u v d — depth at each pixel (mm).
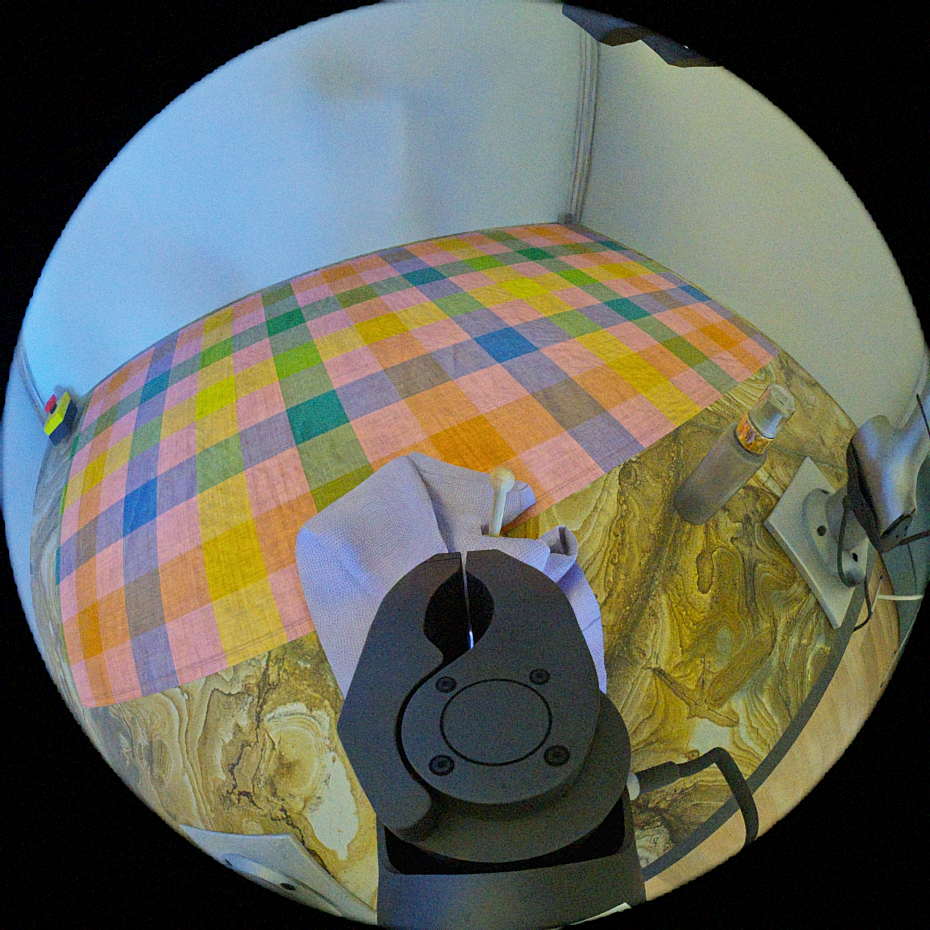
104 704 132
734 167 344
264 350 411
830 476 299
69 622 168
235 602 224
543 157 593
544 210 713
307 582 220
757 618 214
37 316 174
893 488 134
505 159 567
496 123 489
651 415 343
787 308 420
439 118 441
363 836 131
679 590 236
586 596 224
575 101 483
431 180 545
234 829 106
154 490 280
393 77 333
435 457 308
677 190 486
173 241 364
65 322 273
